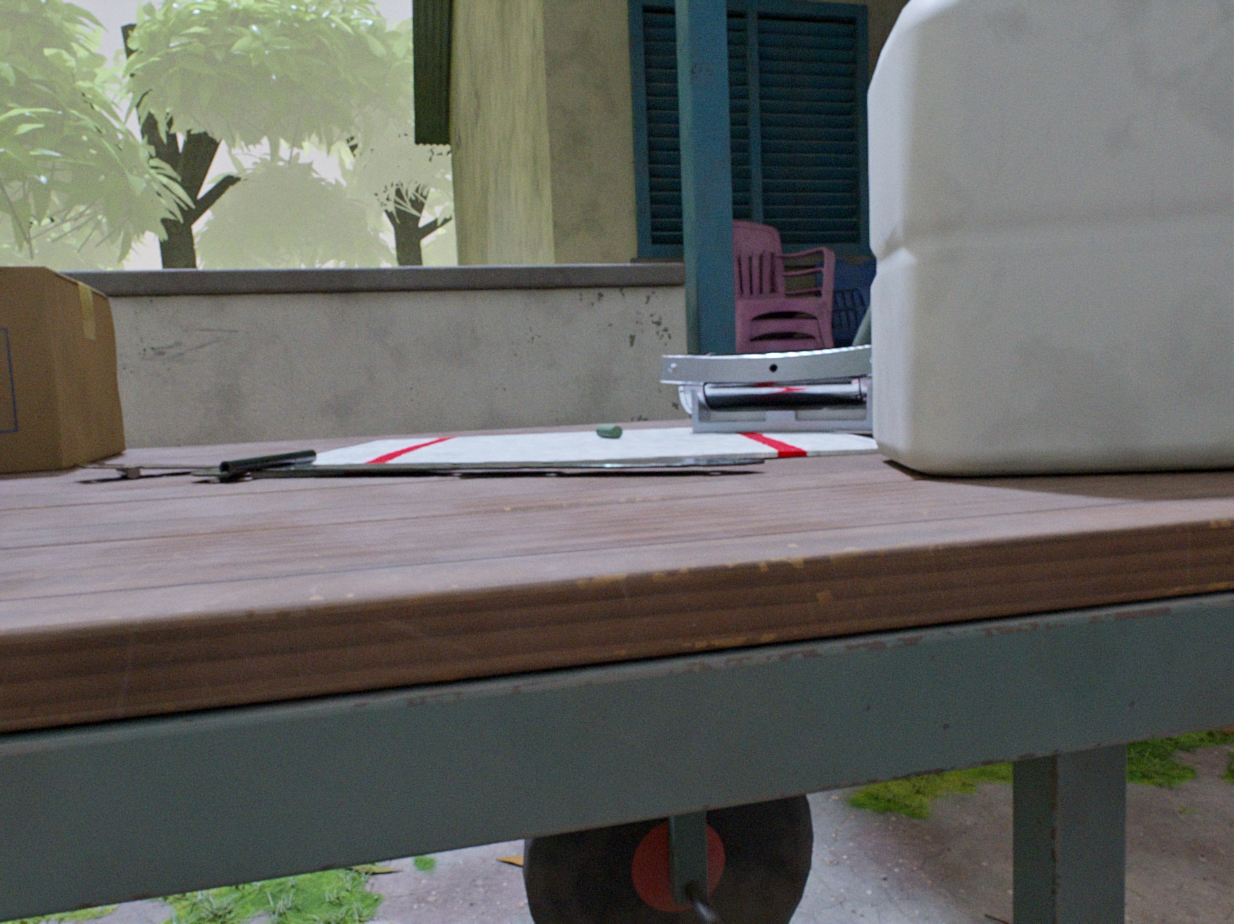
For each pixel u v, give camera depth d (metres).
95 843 0.224
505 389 2.219
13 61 10.252
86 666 0.222
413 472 0.569
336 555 0.295
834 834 1.550
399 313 2.145
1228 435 0.399
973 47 0.395
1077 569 0.288
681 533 0.309
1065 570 0.287
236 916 1.381
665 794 0.258
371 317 2.131
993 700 0.282
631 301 2.275
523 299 2.211
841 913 1.324
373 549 0.303
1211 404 0.399
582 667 0.256
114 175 10.752
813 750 0.268
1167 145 0.390
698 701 0.258
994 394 0.409
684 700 0.257
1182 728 0.300
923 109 0.407
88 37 12.206
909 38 0.410
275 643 0.232
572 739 0.251
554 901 1.074
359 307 2.123
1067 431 0.407
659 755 0.257
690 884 1.057
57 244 13.831
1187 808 1.588
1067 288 0.401
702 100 2.383
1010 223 0.403
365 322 2.129
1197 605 0.298
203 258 14.637
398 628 0.239
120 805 0.224
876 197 0.485
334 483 0.521
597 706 0.251
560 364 2.246
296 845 0.235
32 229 13.355
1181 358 0.398
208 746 0.228
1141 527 0.293
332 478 0.552
